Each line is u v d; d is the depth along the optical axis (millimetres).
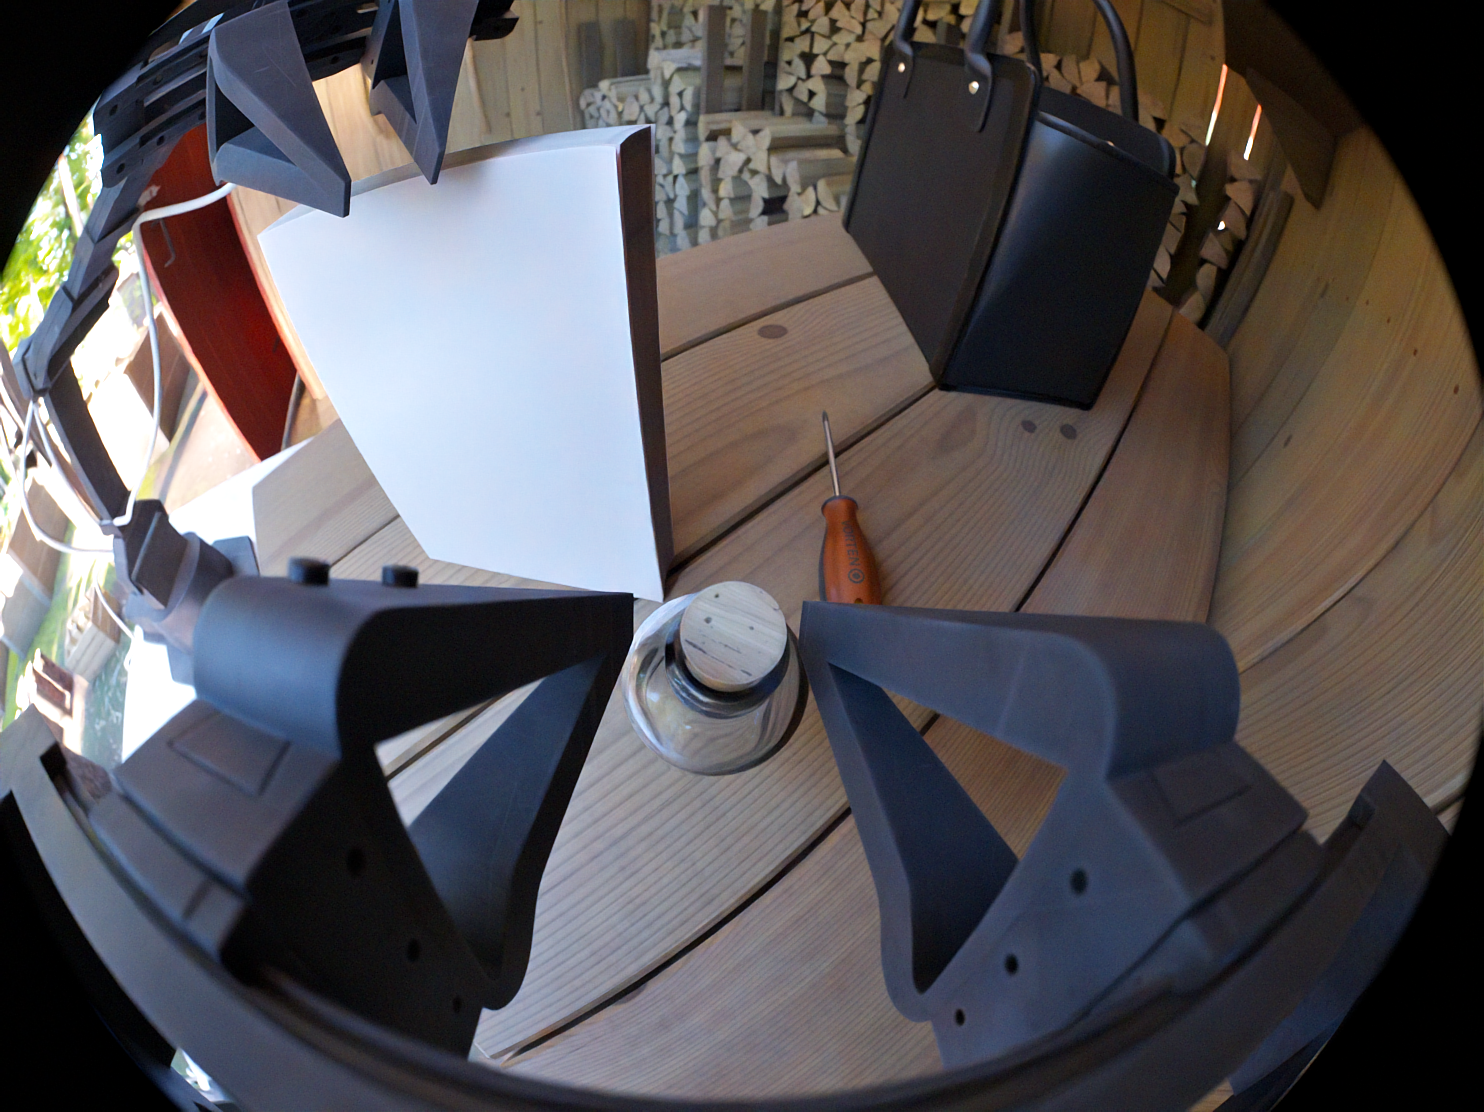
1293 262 255
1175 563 261
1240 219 474
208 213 754
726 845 180
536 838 55
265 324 1361
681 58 1084
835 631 82
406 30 50
